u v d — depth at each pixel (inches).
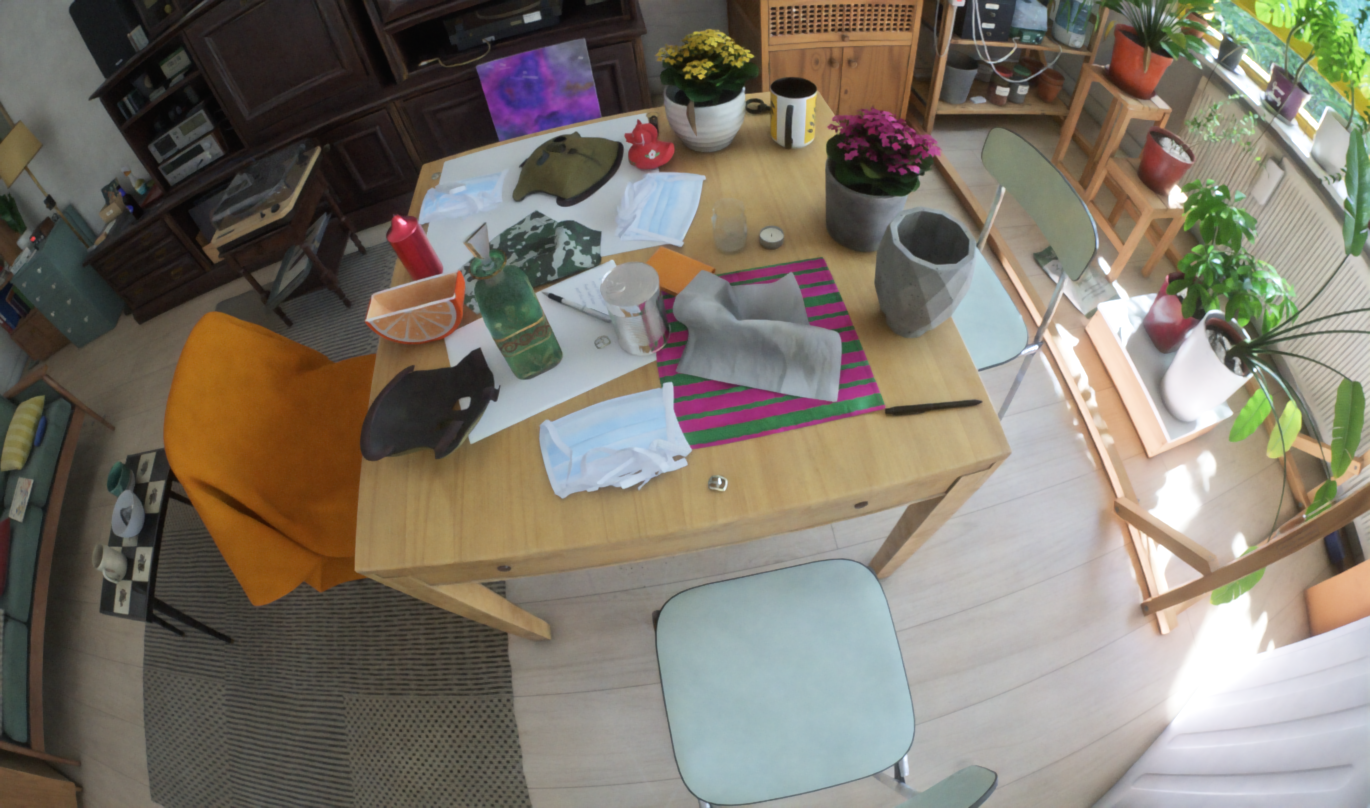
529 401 30.30
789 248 34.55
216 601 52.79
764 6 63.76
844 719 29.95
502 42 69.80
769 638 33.26
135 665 46.72
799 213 36.15
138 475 45.95
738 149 40.33
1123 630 44.30
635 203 36.11
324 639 50.73
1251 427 39.77
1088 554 49.41
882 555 45.84
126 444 68.12
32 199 60.74
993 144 40.01
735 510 26.29
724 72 34.89
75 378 81.04
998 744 41.03
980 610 48.43
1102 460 54.36
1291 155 44.58
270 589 34.90
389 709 46.75
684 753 29.61
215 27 48.30
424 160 80.00
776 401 29.04
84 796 31.48
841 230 33.25
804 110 36.78
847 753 28.58
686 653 33.10
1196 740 30.41
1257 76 46.54
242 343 37.92
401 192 84.16
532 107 73.99
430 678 48.68
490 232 37.87
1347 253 23.82
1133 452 54.51
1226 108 52.18
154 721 42.36
